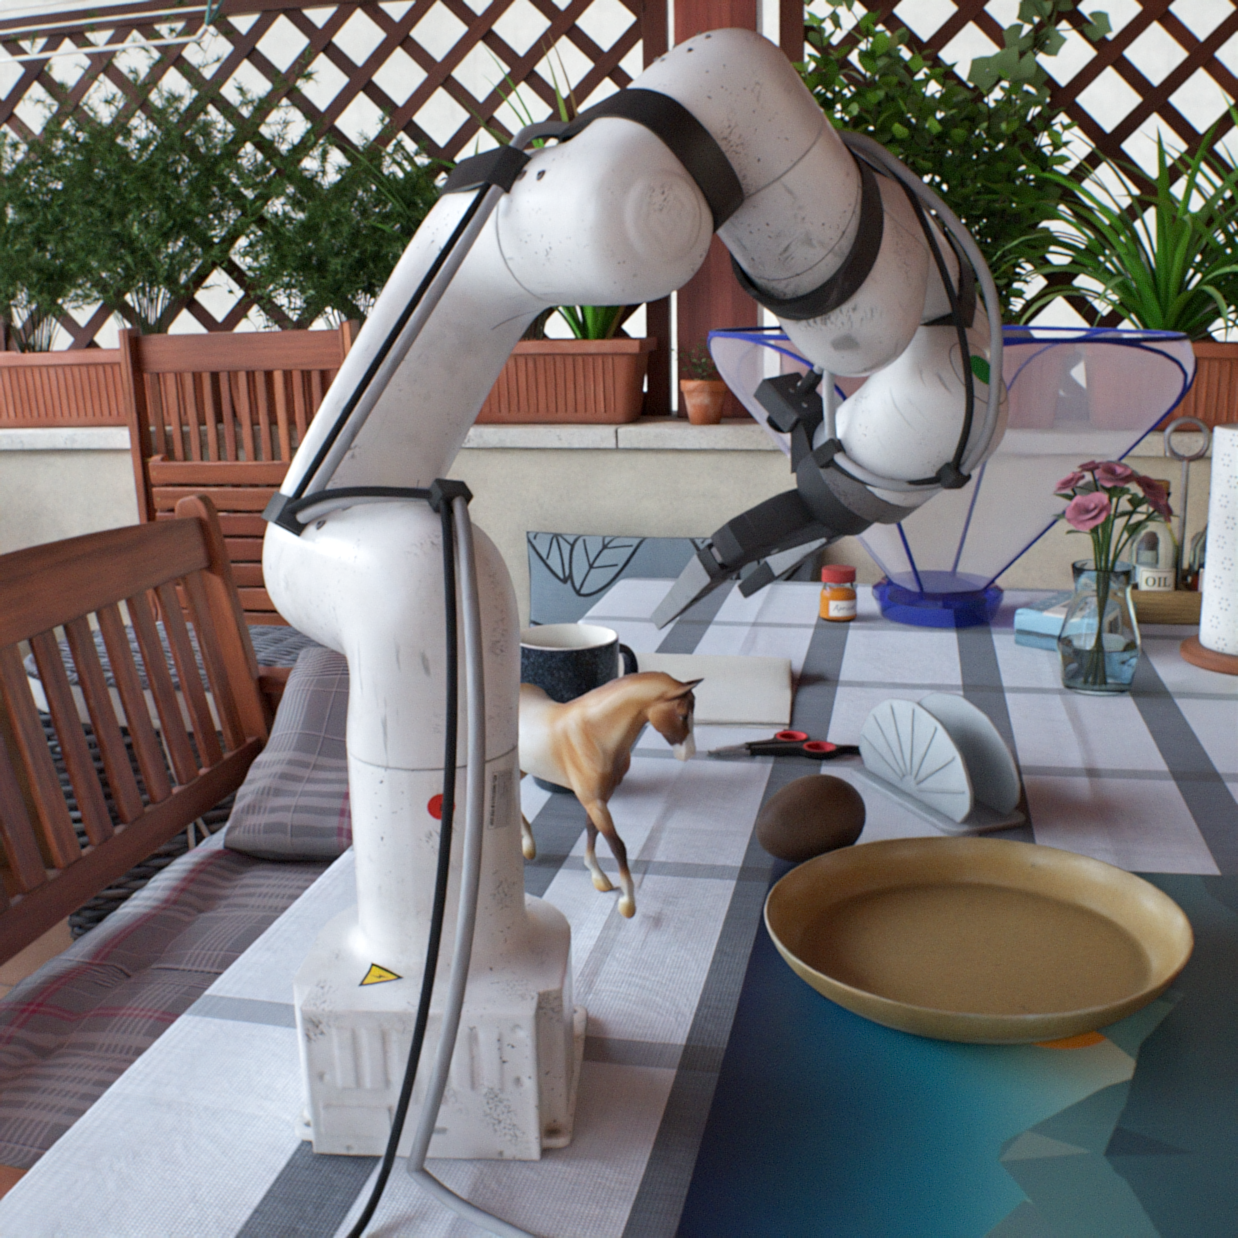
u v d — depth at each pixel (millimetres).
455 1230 572
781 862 950
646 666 1409
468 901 538
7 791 1456
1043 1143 620
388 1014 606
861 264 703
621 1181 606
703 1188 597
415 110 2640
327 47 2654
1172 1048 695
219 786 1867
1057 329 1771
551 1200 593
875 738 1103
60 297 2646
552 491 2506
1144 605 1603
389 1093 616
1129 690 1343
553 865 956
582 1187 602
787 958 755
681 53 659
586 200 624
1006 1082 672
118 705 2139
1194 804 1040
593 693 873
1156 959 773
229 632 1971
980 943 808
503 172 669
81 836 2229
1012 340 1331
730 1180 602
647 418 2622
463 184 699
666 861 960
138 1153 622
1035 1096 659
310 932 852
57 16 2728
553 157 656
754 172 672
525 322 748
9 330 2926
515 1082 613
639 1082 686
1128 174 2420
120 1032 1316
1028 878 884
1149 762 1135
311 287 2539
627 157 625
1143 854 949
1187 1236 548
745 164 667
